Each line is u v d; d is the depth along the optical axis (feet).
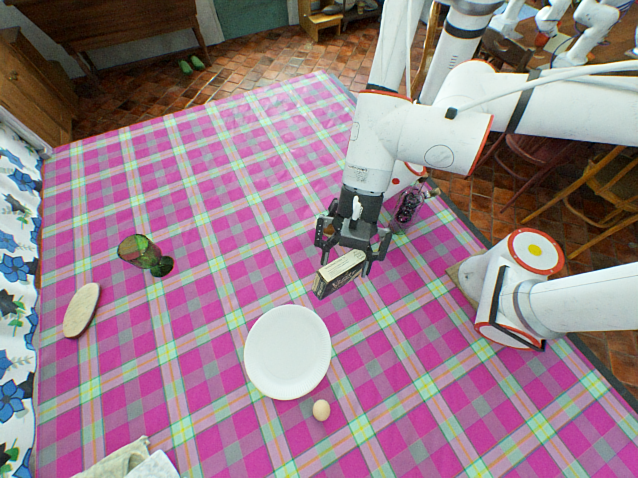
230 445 1.923
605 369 2.163
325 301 2.443
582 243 5.854
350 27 10.840
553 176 6.839
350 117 3.740
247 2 9.717
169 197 3.051
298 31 10.709
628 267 1.187
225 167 3.278
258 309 2.409
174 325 2.343
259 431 1.963
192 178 3.192
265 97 3.980
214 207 2.977
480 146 1.024
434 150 1.110
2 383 1.924
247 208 2.968
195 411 2.027
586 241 5.876
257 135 3.564
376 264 2.623
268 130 3.613
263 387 2.067
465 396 2.066
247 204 2.996
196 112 3.812
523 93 1.109
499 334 1.789
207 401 2.059
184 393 2.086
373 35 10.532
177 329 2.326
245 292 2.489
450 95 1.165
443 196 3.050
